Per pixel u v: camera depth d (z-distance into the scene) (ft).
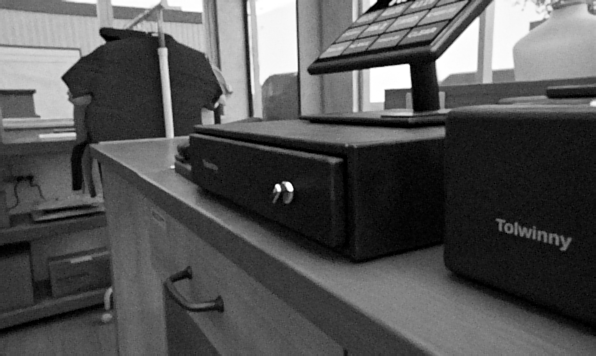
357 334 1.035
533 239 0.956
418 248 1.384
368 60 1.928
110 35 6.718
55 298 8.279
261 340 1.603
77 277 8.414
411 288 1.107
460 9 1.737
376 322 0.972
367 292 1.090
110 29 6.724
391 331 0.933
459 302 1.031
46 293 8.516
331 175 1.236
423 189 1.340
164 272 2.774
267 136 1.637
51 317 8.461
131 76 6.003
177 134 6.403
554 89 1.076
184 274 2.258
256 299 1.607
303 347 1.341
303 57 11.540
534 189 0.943
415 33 1.808
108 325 8.035
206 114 6.820
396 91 3.762
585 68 5.664
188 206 2.083
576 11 5.861
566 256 0.907
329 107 11.718
